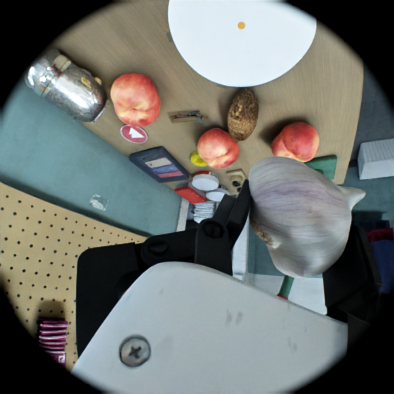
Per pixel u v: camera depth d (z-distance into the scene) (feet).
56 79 0.844
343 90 0.936
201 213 6.481
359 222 4.618
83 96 0.955
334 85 0.923
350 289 0.244
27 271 1.041
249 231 5.713
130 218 1.899
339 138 1.278
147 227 2.092
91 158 1.579
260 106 1.152
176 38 0.824
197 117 1.265
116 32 0.814
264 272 5.715
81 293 0.170
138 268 0.204
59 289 1.200
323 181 0.273
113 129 1.527
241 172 1.834
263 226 0.307
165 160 1.841
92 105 1.010
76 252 1.345
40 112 1.219
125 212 1.852
